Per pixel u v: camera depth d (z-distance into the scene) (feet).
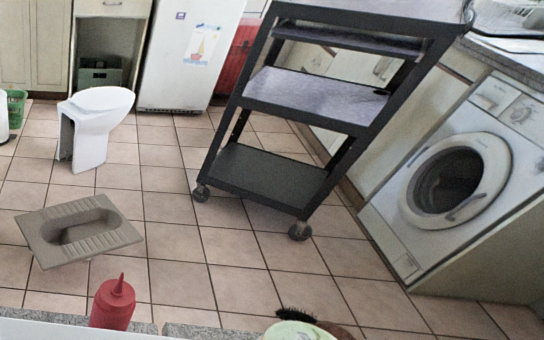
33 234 5.736
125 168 8.285
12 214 7.207
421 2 4.603
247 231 6.781
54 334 0.839
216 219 7.027
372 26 4.317
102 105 7.224
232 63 9.516
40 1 8.793
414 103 5.973
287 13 4.729
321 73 8.499
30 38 9.449
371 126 4.879
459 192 5.931
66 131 8.069
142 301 5.700
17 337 0.834
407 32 4.171
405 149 6.044
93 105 7.234
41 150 8.873
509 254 4.858
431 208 5.662
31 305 5.673
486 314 5.454
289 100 5.587
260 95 5.728
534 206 4.266
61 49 9.566
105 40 10.367
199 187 7.130
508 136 4.611
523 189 4.392
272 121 9.751
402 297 5.691
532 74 4.358
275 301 5.670
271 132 9.354
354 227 6.820
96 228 6.182
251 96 5.708
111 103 7.287
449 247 5.181
